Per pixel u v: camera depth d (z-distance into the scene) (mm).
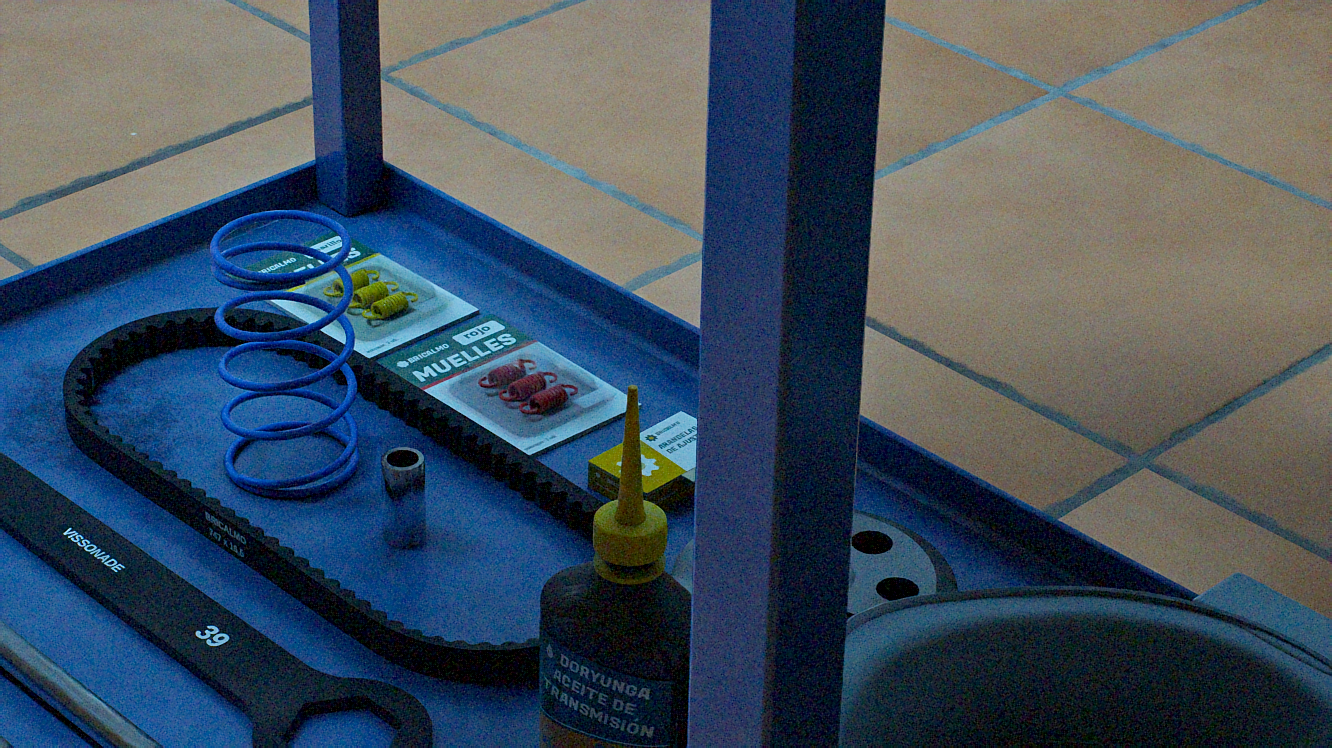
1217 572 1451
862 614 1094
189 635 1169
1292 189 1801
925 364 1613
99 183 1774
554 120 1855
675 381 1352
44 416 1313
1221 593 1113
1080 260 1716
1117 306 1671
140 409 1321
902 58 1943
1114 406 1580
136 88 1881
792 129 572
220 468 1282
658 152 1821
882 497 1274
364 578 1215
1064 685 1117
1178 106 1891
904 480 1280
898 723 1095
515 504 1264
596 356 1369
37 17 1968
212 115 1851
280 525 1246
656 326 1368
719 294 605
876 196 1778
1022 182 1797
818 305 598
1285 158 1832
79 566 1208
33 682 1132
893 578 1176
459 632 1185
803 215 583
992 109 1882
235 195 1453
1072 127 1862
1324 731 1067
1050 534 1227
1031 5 2019
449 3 2001
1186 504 1502
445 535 1243
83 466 1281
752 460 616
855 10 570
